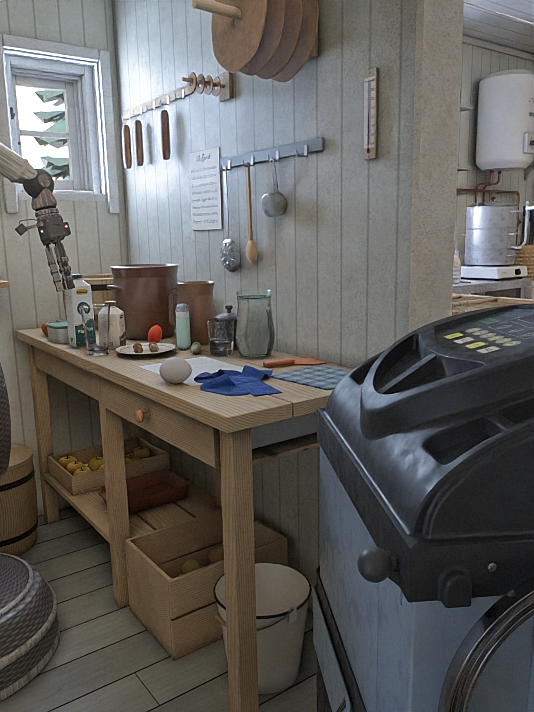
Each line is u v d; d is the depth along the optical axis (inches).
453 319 38.65
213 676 64.76
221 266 82.19
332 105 61.57
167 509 84.63
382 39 55.42
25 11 91.06
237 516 51.11
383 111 56.41
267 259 73.71
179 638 67.17
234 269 78.24
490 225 130.89
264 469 80.23
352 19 57.97
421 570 24.82
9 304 95.76
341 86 60.24
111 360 70.64
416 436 29.51
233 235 78.90
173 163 88.97
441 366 32.98
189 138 84.49
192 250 87.84
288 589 67.92
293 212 68.65
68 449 104.77
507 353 30.32
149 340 79.42
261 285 75.40
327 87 61.81
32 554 90.66
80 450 100.46
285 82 66.86
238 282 79.40
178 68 84.41
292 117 66.69
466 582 24.49
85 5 95.88
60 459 96.94
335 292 64.82
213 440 51.30
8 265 94.84
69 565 87.39
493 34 146.20
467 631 25.71
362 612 33.80
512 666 26.28
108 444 72.78
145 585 71.13
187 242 88.70
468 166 143.30
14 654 62.32
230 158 76.49
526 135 144.67
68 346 80.46
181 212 88.96
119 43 97.88
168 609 66.62
